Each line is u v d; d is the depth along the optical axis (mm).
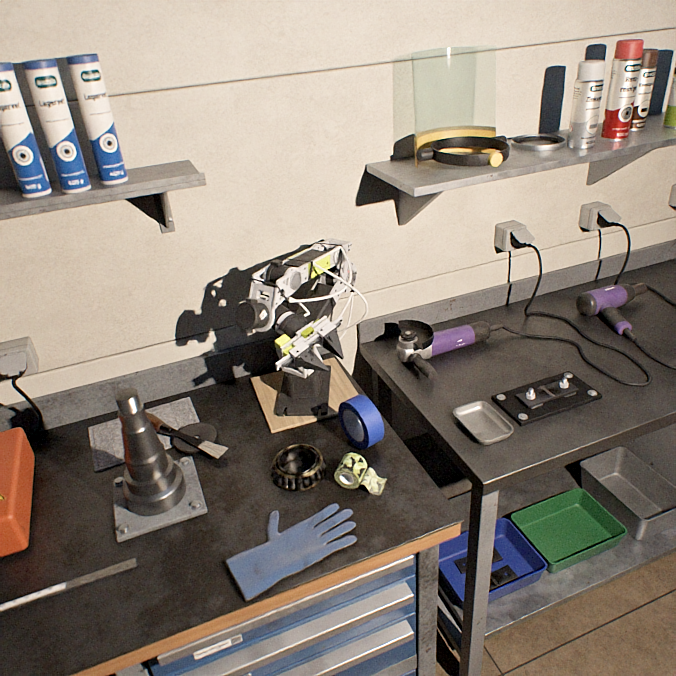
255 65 1304
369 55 1389
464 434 1364
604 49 1625
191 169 1255
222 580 1066
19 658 963
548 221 1829
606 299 1761
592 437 1326
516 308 1865
